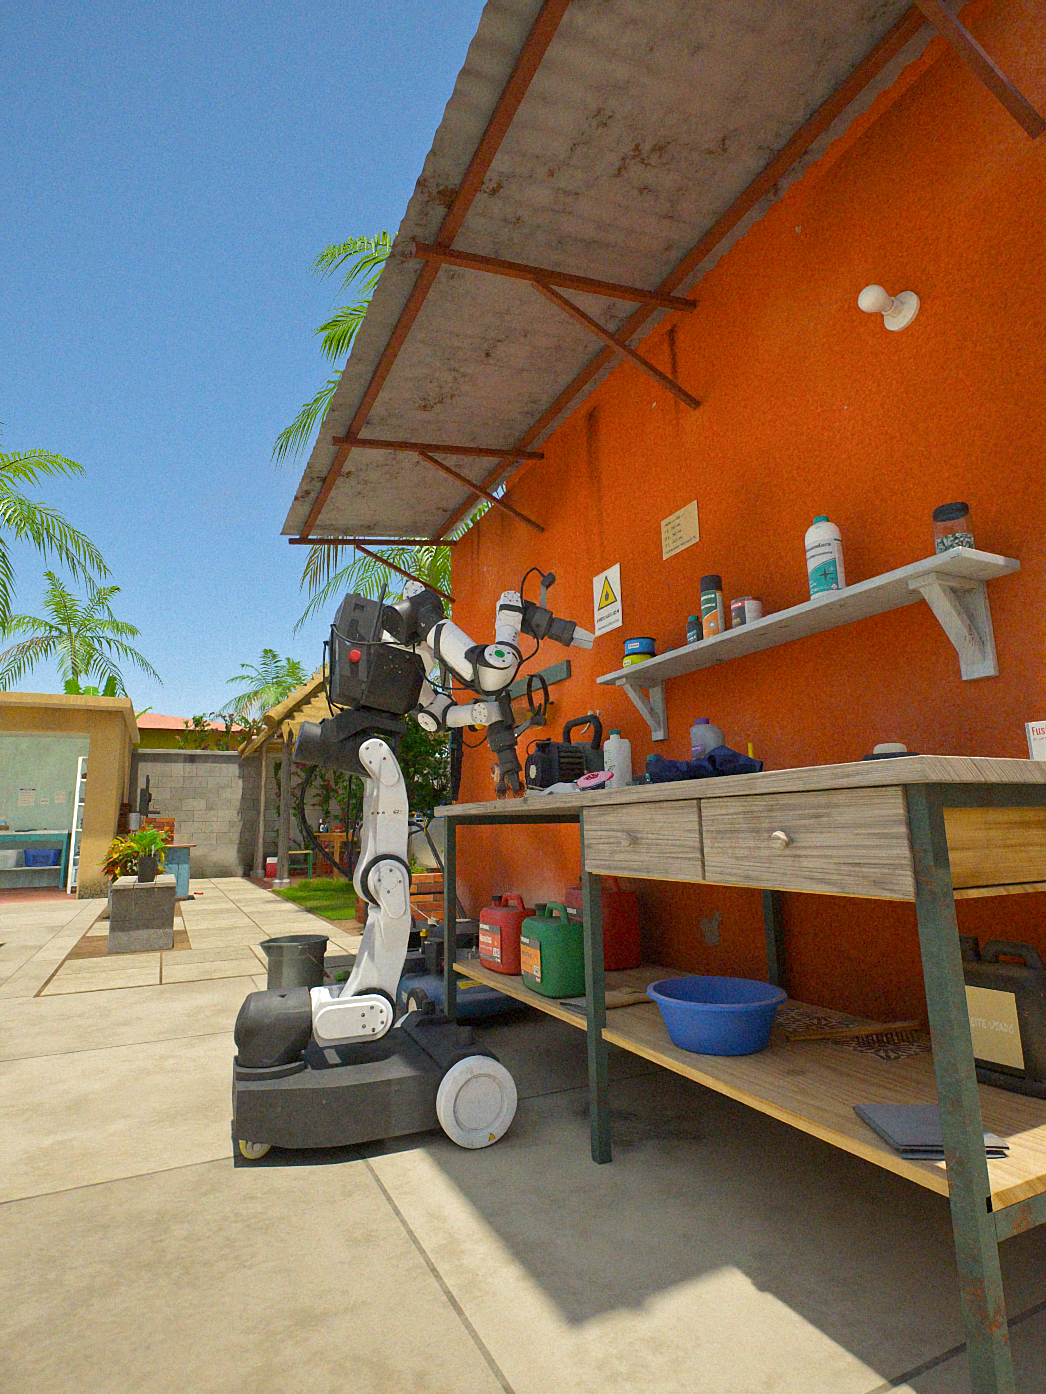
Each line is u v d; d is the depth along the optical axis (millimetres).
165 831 7317
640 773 2692
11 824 11538
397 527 4428
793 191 2169
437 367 2813
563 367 2964
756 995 1654
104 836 9191
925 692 1693
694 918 2373
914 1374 1007
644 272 2455
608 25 1625
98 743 9338
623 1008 1892
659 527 2677
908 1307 1146
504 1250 1323
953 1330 1093
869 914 1791
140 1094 2160
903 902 1711
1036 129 1509
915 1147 1026
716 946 2272
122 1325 1141
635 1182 1566
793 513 2092
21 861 11513
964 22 1706
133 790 12498
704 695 2394
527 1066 2343
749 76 1807
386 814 2025
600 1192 1526
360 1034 1859
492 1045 2578
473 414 3209
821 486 2006
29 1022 3031
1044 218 1517
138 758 12616
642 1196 1506
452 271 2327
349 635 2030
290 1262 1300
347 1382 1014
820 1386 989
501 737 2224
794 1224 1390
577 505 3246
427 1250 1328
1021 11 1586
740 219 2211
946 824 1065
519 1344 1081
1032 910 1458
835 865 1111
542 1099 2056
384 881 1949
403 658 2054
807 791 1216
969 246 1661
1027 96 1563
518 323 2627
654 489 2720
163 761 12779
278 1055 1798
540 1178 1592
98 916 7021
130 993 3551
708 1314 1139
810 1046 1539
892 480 1806
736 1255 1294
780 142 2002
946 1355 1042
